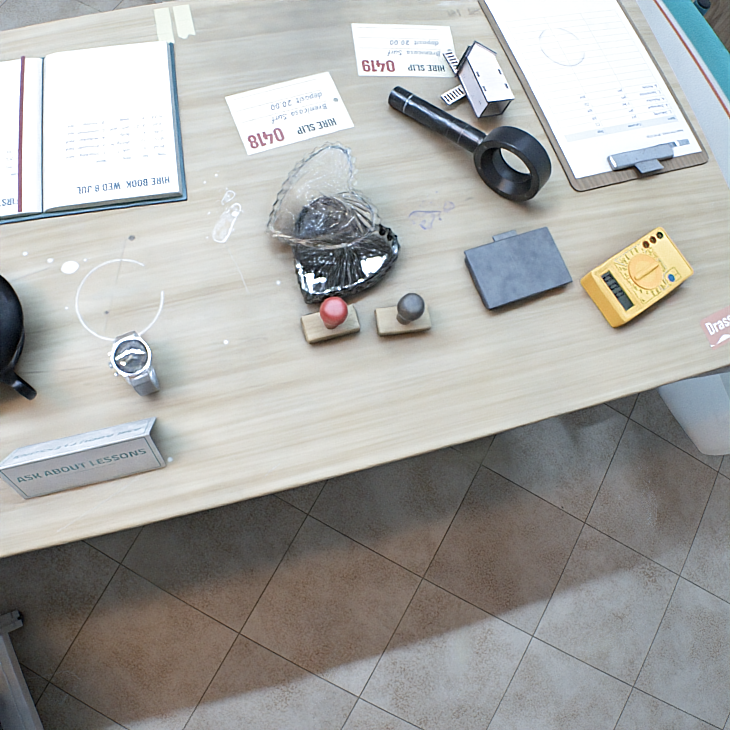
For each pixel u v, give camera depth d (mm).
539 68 741
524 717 1409
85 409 569
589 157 717
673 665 1487
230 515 1437
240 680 1347
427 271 653
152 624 1351
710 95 1100
